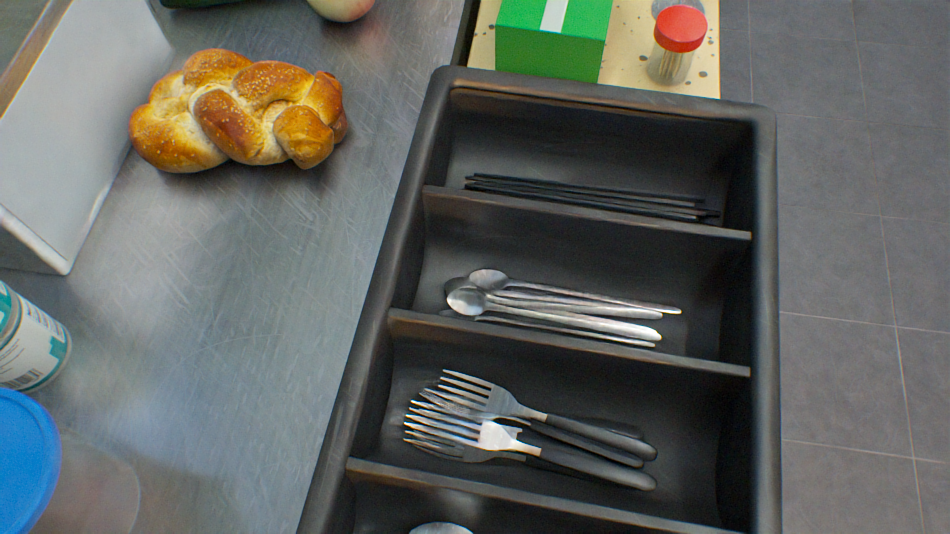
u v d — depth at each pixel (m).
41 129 0.593
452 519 0.536
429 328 0.556
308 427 0.579
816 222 1.669
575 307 0.632
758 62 1.917
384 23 0.802
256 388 0.596
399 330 0.570
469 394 0.584
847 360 1.502
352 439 0.500
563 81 0.648
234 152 0.662
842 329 1.536
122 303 0.638
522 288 0.650
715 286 0.626
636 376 0.557
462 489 0.482
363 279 0.644
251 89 0.669
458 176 0.715
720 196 0.685
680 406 0.572
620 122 0.656
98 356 0.614
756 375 0.510
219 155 0.681
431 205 0.620
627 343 0.623
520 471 0.567
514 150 0.704
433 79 0.653
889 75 1.883
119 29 0.679
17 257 0.627
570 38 0.721
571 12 0.733
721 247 0.591
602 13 0.731
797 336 1.531
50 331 0.589
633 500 0.549
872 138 1.784
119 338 0.621
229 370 0.605
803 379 1.484
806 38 1.955
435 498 0.524
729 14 2.007
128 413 0.588
